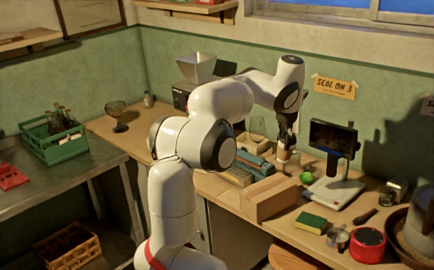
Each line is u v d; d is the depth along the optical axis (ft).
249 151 6.430
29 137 6.990
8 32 6.364
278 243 6.028
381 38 4.759
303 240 4.670
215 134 2.754
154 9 7.609
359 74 5.156
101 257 7.774
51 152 6.344
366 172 5.726
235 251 7.136
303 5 5.692
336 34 5.151
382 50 4.811
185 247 3.305
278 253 5.850
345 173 5.430
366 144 5.528
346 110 5.525
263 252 7.882
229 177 5.738
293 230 4.831
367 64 5.020
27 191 5.857
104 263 7.627
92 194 8.530
